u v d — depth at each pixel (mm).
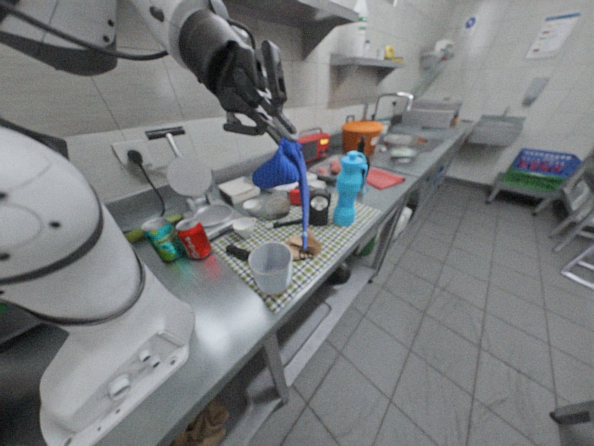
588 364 1024
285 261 449
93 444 256
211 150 815
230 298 430
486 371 1010
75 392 245
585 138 1918
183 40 215
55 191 134
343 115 1417
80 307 217
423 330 1183
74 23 193
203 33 208
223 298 431
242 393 779
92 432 260
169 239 496
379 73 1524
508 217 2124
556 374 992
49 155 146
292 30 865
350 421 872
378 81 1553
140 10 216
